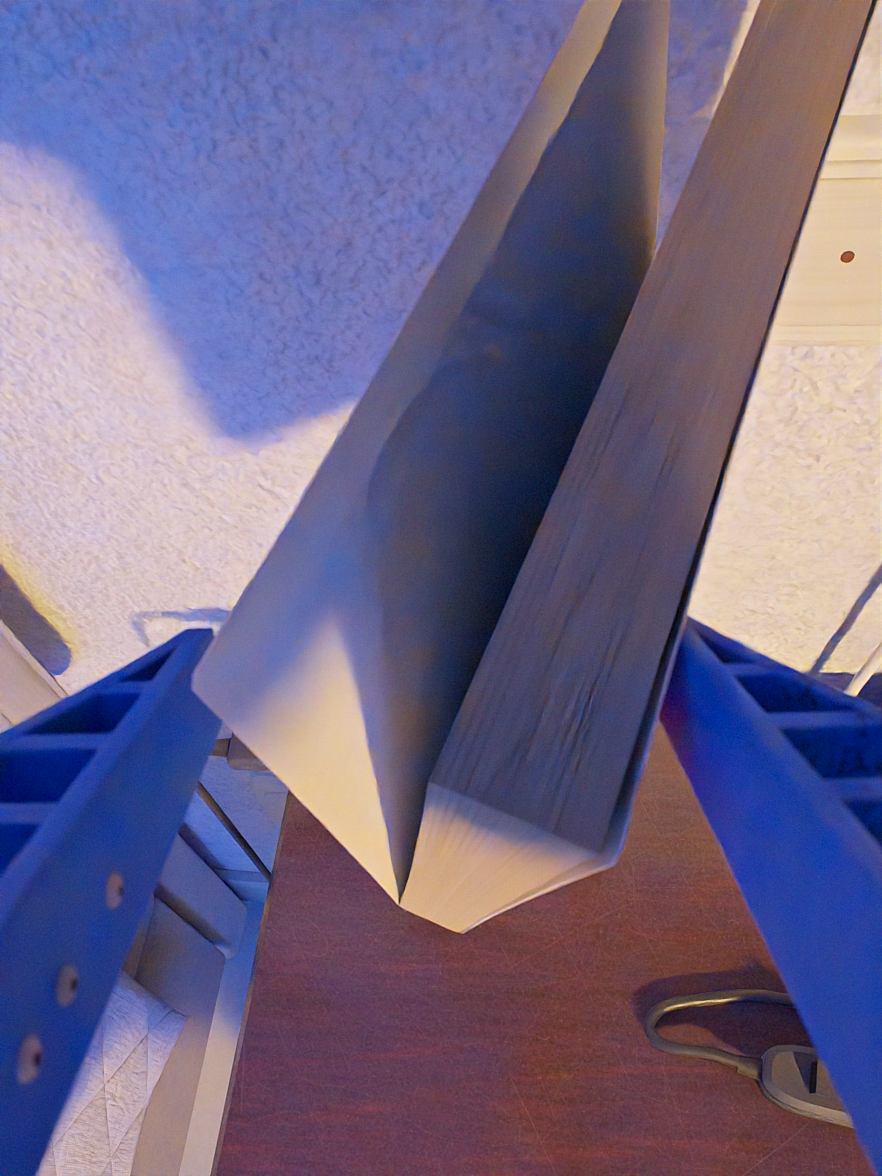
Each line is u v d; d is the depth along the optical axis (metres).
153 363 0.397
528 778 0.108
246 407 0.413
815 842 0.077
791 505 0.429
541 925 0.463
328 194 0.322
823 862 0.075
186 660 0.116
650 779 0.500
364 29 0.275
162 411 0.421
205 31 0.280
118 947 0.087
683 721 0.117
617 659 0.115
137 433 0.435
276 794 0.773
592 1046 0.429
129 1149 0.706
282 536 0.123
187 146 0.312
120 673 0.112
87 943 0.080
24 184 0.331
